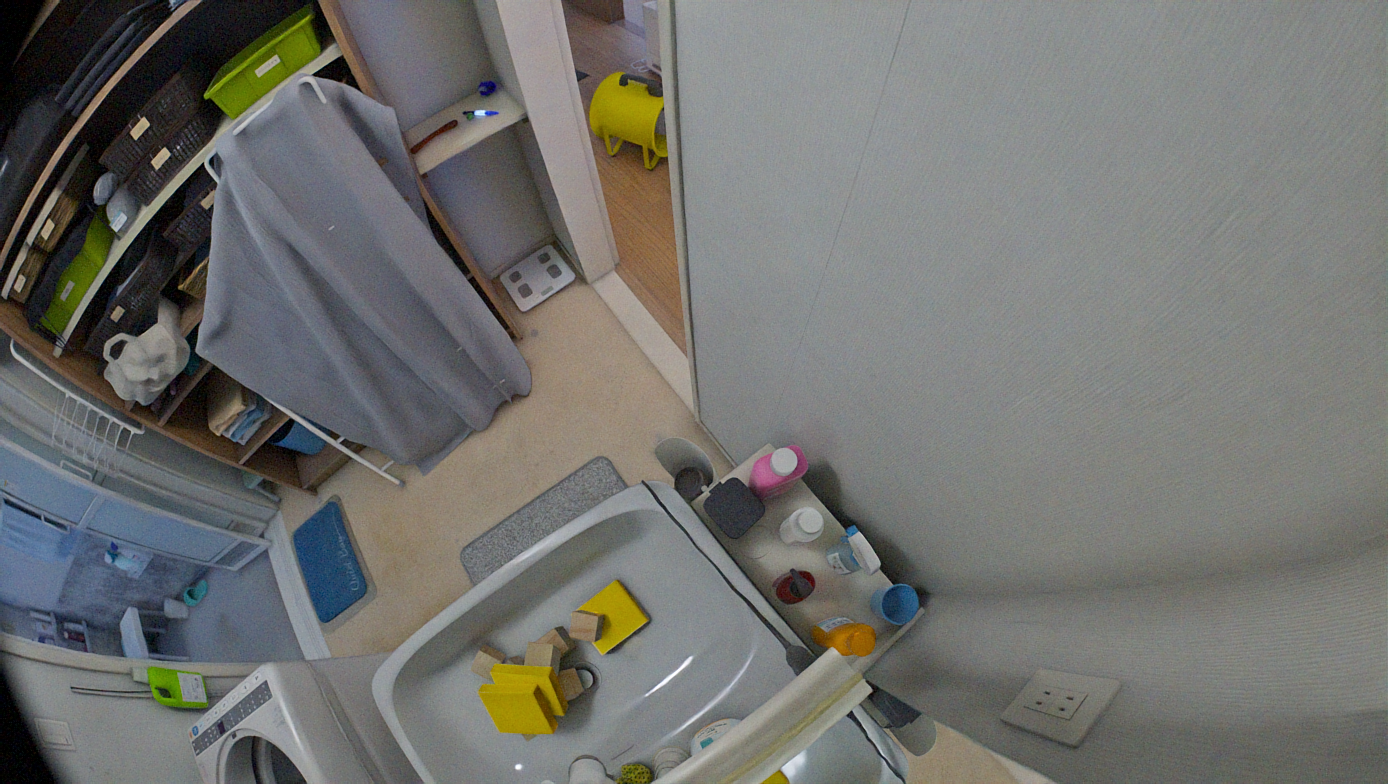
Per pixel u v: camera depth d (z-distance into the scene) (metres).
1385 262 0.063
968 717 0.380
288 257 0.723
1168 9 0.109
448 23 0.939
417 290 1.073
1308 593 0.128
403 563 1.362
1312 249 0.105
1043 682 0.328
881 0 0.239
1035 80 0.199
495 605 0.707
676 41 0.439
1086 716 0.244
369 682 0.680
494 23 0.899
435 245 1.061
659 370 1.744
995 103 0.231
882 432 0.613
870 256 0.428
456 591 1.347
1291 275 0.123
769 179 0.481
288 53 0.493
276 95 0.492
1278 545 0.172
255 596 1.177
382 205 0.848
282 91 0.495
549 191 1.511
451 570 1.376
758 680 0.642
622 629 0.769
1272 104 0.091
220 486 1.042
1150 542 0.296
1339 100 0.055
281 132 0.550
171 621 0.965
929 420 0.504
